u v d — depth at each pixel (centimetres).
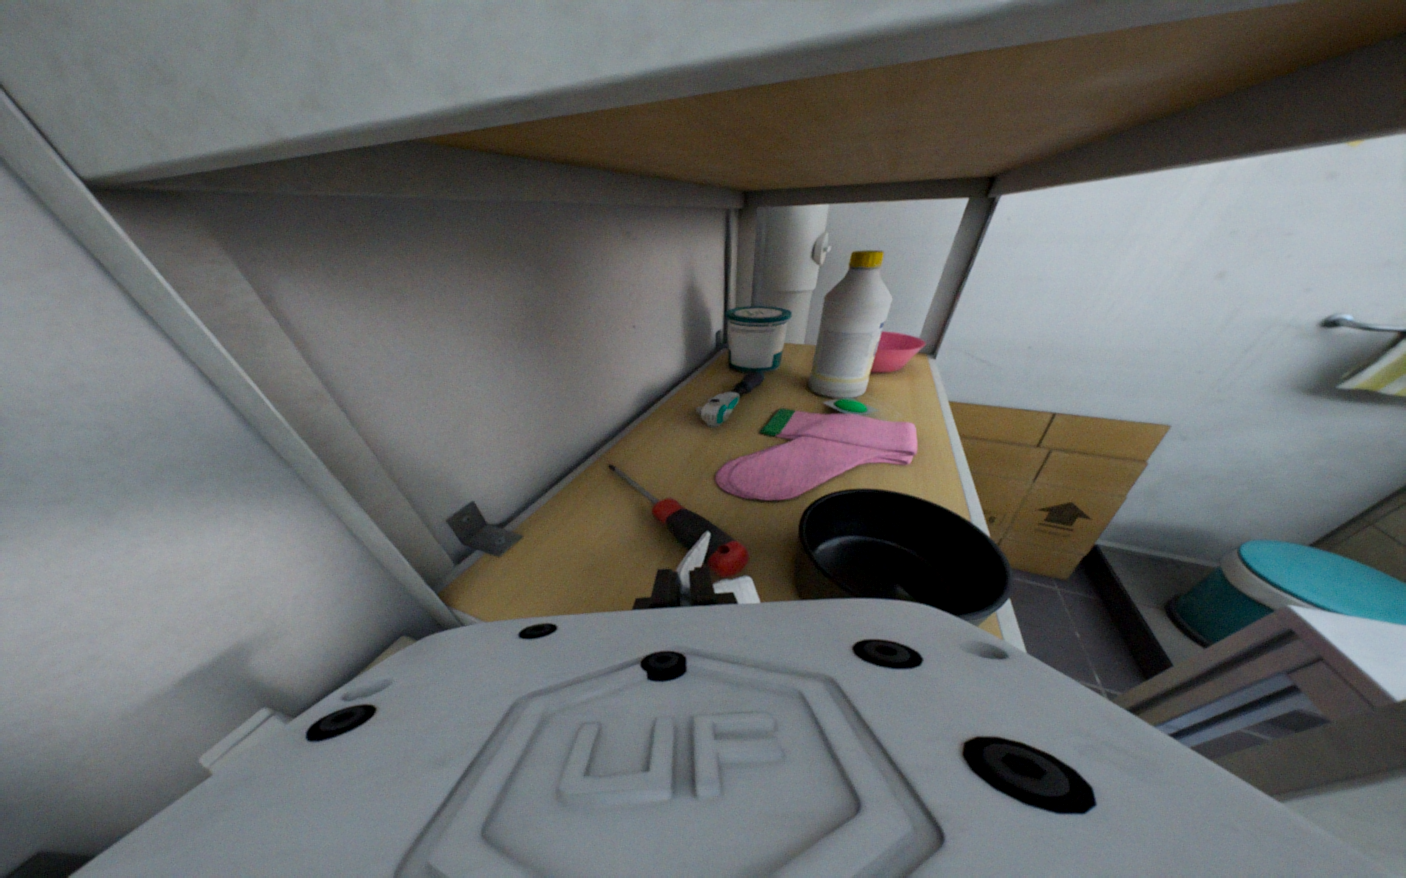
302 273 21.1
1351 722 10.6
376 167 20.7
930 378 66.2
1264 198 66.7
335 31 6.4
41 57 9.5
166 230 15.8
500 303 33.0
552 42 5.4
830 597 24.1
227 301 17.8
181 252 16.3
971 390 103.0
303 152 9.2
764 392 63.1
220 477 20.1
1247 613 79.3
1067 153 34.8
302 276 21.2
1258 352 78.4
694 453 47.3
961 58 12.7
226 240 18.4
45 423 15.3
